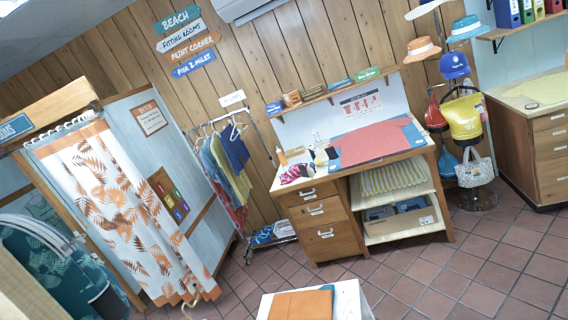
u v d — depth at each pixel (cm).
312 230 242.1
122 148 212.8
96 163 221.6
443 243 230.9
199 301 287.2
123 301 72.6
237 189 271.9
